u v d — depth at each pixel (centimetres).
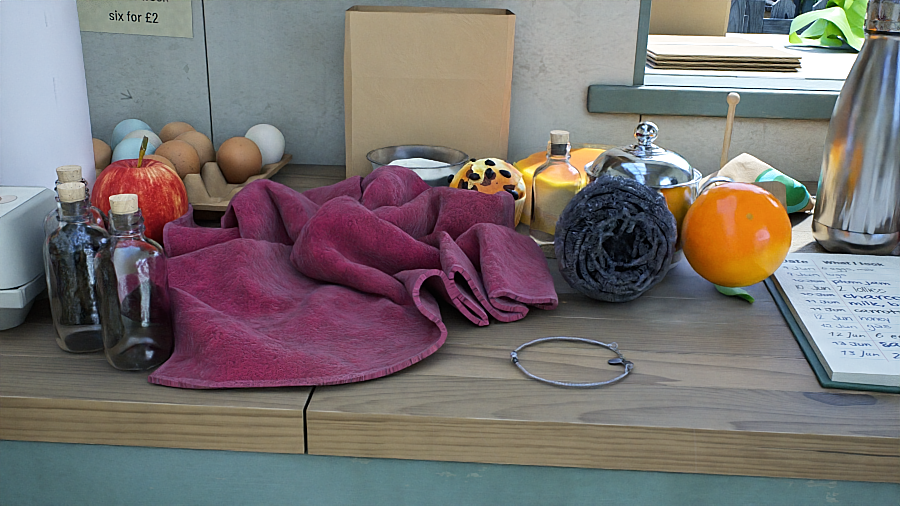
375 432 47.0
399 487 48.6
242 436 47.5
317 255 60.0
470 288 59.1
